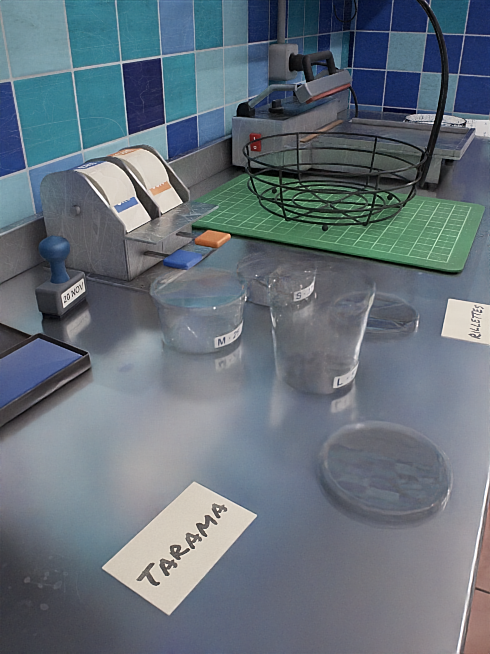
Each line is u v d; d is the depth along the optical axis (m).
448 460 0.434
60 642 0.310
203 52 1.036
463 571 0.349
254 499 0.401
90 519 0.385
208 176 1.112
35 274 0.728
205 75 1.059
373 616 0.324
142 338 0.591
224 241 0.748
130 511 0.392
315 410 0.488
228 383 0.522
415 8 1.642
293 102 1.260
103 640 0.311
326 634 0.314
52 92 0.735
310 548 0.365
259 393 0.509
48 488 0.410
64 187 0.678
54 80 0.734
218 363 0.551
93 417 0.480
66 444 0.451
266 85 1.302
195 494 0.404
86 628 0.317
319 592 0.337
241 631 0.316
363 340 0.587
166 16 0.914
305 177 1.116
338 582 0.343
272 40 1.279
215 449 0.446
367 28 1.723
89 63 0.784
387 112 1.764
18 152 0.708
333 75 1.181
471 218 0.897
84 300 0.665
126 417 0.480
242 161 1.147
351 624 0.319
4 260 0.700
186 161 1.029
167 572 0.348
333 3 1.570
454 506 0.394
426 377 0.530
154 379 0.528
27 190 0.735
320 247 0.792
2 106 0.670
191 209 0.755
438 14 1.623
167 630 0.317
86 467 0.429
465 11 1.591
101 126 0.835
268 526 0.381
